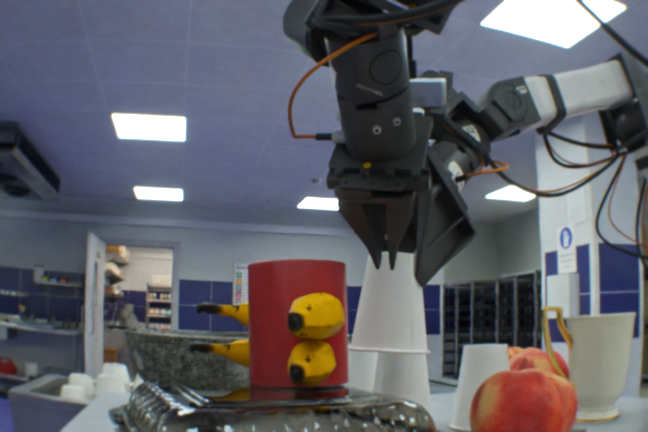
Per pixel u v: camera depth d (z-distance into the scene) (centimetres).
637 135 68.1
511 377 41.2
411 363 57.5
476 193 662.7
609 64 68.0
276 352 42.5
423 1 38.0
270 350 42.7
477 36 288.0
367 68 38.7
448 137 61.7
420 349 51.2
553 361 56.9
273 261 43.7
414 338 50.9
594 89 67.3
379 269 52.8
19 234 672.1
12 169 440.1
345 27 37.0
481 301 709.3
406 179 43.4
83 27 266.7
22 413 142.1
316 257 775.8
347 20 36.8
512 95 62.6
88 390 180.5
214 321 727.0
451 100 62.4
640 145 72.9
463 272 829.0
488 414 40.1
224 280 739.0
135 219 715.5
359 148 44.2
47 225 685.7
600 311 338.7
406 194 44.2
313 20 39.3
